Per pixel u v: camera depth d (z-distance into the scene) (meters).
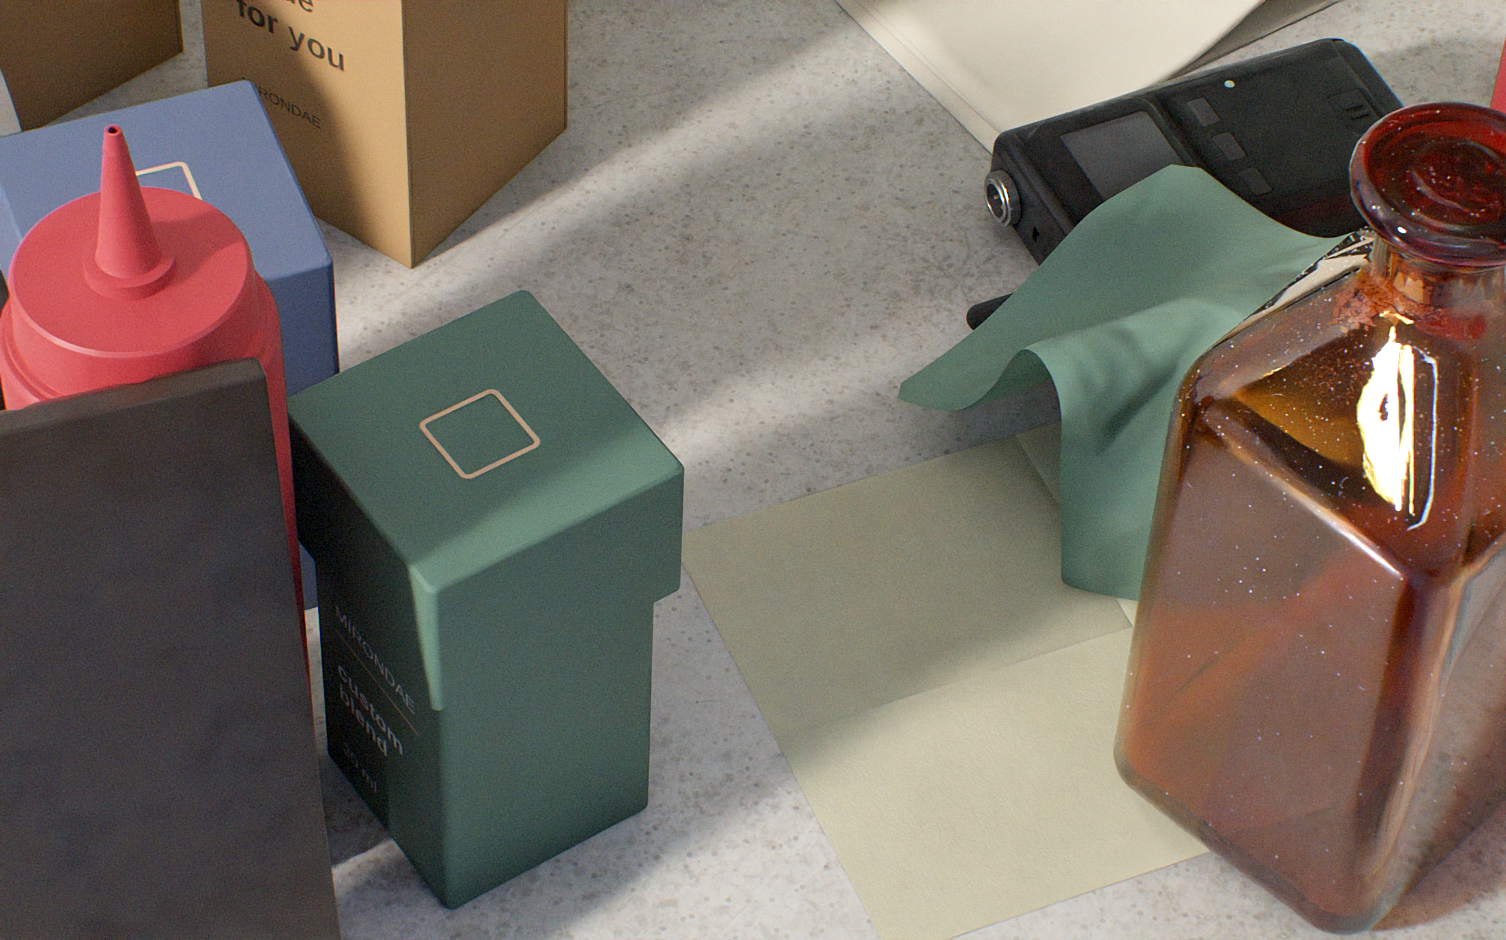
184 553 0.734
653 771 0.876
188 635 0.745
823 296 0.975
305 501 0.802
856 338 0.966
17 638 0.733
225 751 0.764
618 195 0.996
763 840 0.865
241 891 0.785
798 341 0.964
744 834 0.866
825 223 0.992
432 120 0.949
